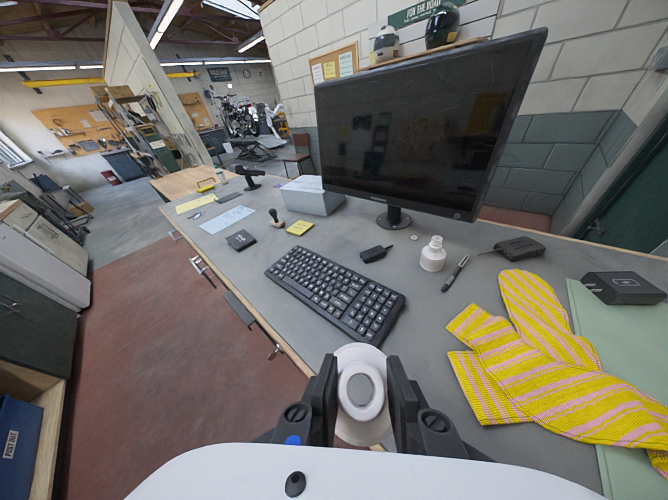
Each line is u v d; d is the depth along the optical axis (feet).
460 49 1.008
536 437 0.776
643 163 3.500
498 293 1.287
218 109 25.575
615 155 3.822
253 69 28.292
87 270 7.852
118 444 3.313
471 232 1.806
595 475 0.688
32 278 5.057
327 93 1.628
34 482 2.832
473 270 1.463
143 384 4.033
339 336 1.216
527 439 0.776
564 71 4.700
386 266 1.626
